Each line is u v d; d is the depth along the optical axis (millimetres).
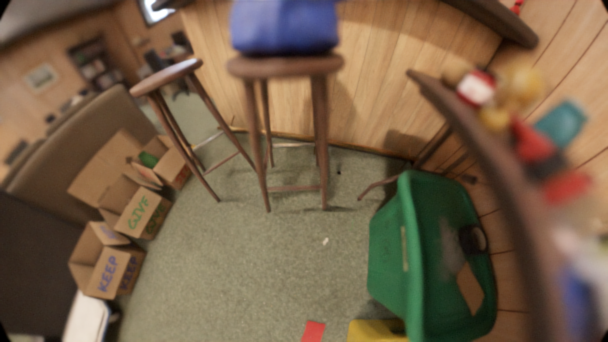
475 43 281
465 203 388
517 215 55
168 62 1640
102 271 256
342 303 506
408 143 880
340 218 771
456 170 565
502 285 187
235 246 656
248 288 536
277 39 183
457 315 180
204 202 796
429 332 174
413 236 325
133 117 689
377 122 819
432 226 348
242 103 903
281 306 497
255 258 628
